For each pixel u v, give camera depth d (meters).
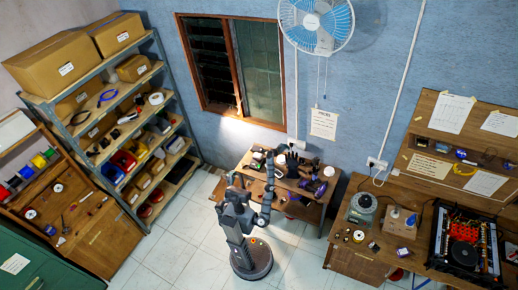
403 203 2.188
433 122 1.737
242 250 2.131
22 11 1.753
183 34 2.364
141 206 3.186
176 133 3.599
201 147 3.609
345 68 1.830
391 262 1.854
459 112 1.590
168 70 2.721
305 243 2.887
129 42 2.230
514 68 1.282
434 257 1.734
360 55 1.708
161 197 3.295
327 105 2.134
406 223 1.970
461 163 1.645
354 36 1.638
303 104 2.249
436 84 1.571
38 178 2.166
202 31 6.525
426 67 1.534
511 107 1.416
